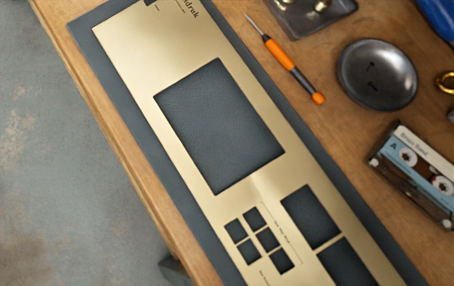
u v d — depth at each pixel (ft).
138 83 1.729
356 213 1.550
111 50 1.784
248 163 1.622
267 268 1.481
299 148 1.586
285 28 1.801
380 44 1.736
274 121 1.625
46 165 4.410
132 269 4.054
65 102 4.635
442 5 1.728
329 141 1.661
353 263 1.495
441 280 1.486
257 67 1.752
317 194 1.533
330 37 1.809
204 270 1.519
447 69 1.746
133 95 1.716
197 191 1.581
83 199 4.284
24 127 4.554
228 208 1.552
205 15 1.783
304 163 1.568
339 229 1.534
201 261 1.529
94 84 1.768
